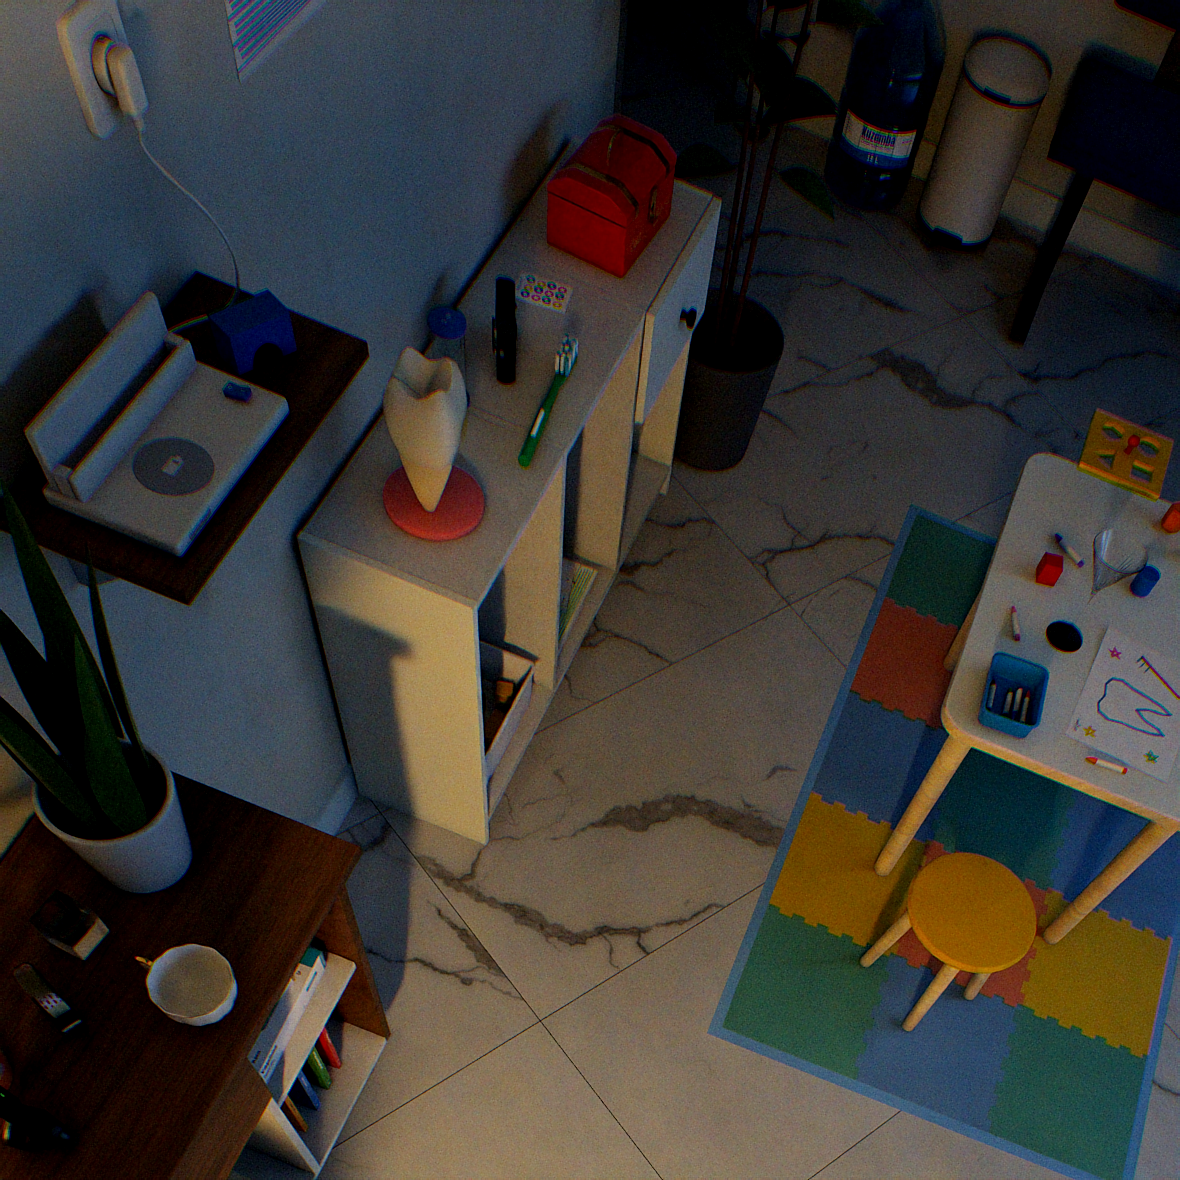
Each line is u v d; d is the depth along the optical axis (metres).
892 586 2.500
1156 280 3.070
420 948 2.008
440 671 1.668
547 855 2.119
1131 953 2.261
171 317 1.107
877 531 2.560
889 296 2.856
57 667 0.959
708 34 2.975
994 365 2.831
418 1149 1.880
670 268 1.825
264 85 1.132
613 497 2.119
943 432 2.713
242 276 1.212
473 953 2.023
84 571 1.123
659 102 2.974
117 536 1.006
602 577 2.276
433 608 1.545
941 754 1.860
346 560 1.517
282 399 1.069
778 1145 1.992
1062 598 1.874
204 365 1.067
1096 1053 2.164
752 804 2.239
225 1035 1.151
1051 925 2.199
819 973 2.122
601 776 2.201
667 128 2.942
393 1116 1.893
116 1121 1.103
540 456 1.635
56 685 0.976
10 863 1.177
